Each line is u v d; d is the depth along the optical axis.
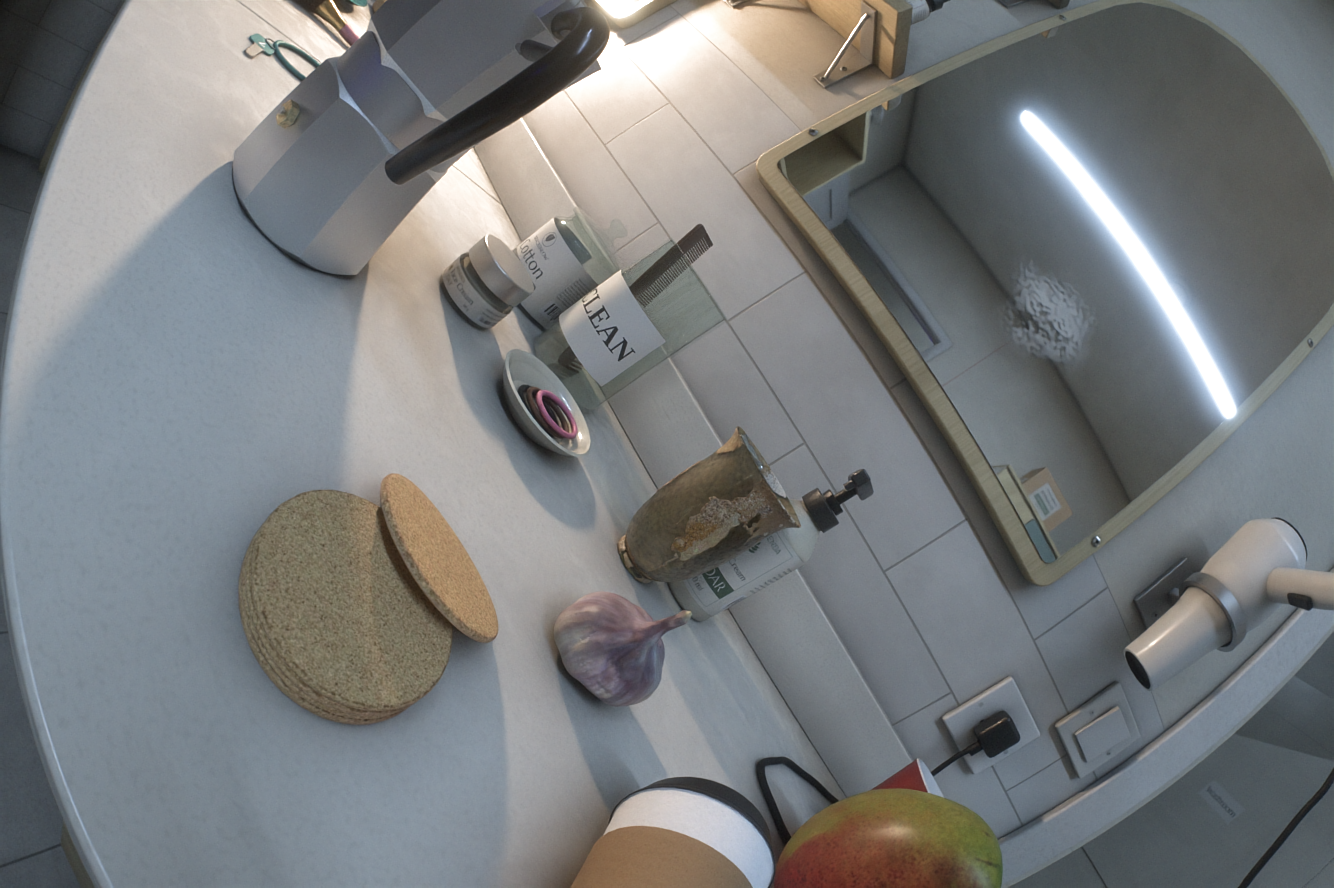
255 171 0.150
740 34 0.536
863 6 0.419
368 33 0.145
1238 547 0.326
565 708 0.205
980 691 0.454
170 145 0.117
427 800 0.119
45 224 0.060
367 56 0.145
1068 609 0.438
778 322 0.512
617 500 0.404
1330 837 0.459
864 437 0.491
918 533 0.476
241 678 0.089
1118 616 0.425
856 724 0.464
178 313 0.111
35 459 0.054
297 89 0.148
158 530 0.084
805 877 0.213
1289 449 0.377
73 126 0.068
